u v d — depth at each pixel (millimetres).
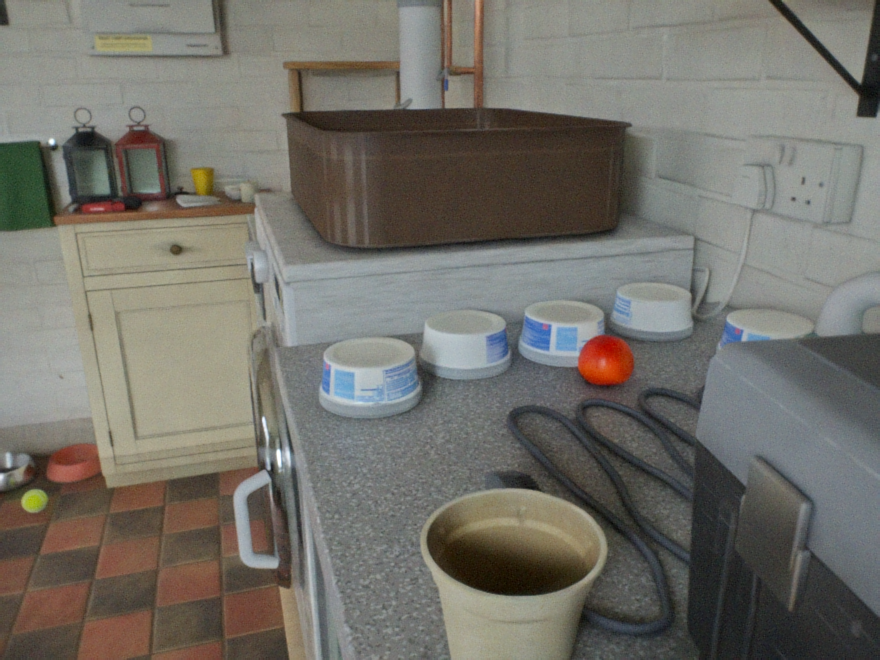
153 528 2105
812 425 300
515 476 507
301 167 1149
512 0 1649
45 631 1716
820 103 844
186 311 2185
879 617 265
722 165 1021
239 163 2391
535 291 995
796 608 306
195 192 2363
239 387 2306
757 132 946
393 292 937
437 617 444
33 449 2490
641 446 644
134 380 2205
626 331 905
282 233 1067
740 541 342
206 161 2360
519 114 1382
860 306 649
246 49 2291
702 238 1080
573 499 565
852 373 327
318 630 1068
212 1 2150
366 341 763
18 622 1745
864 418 289
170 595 1834
